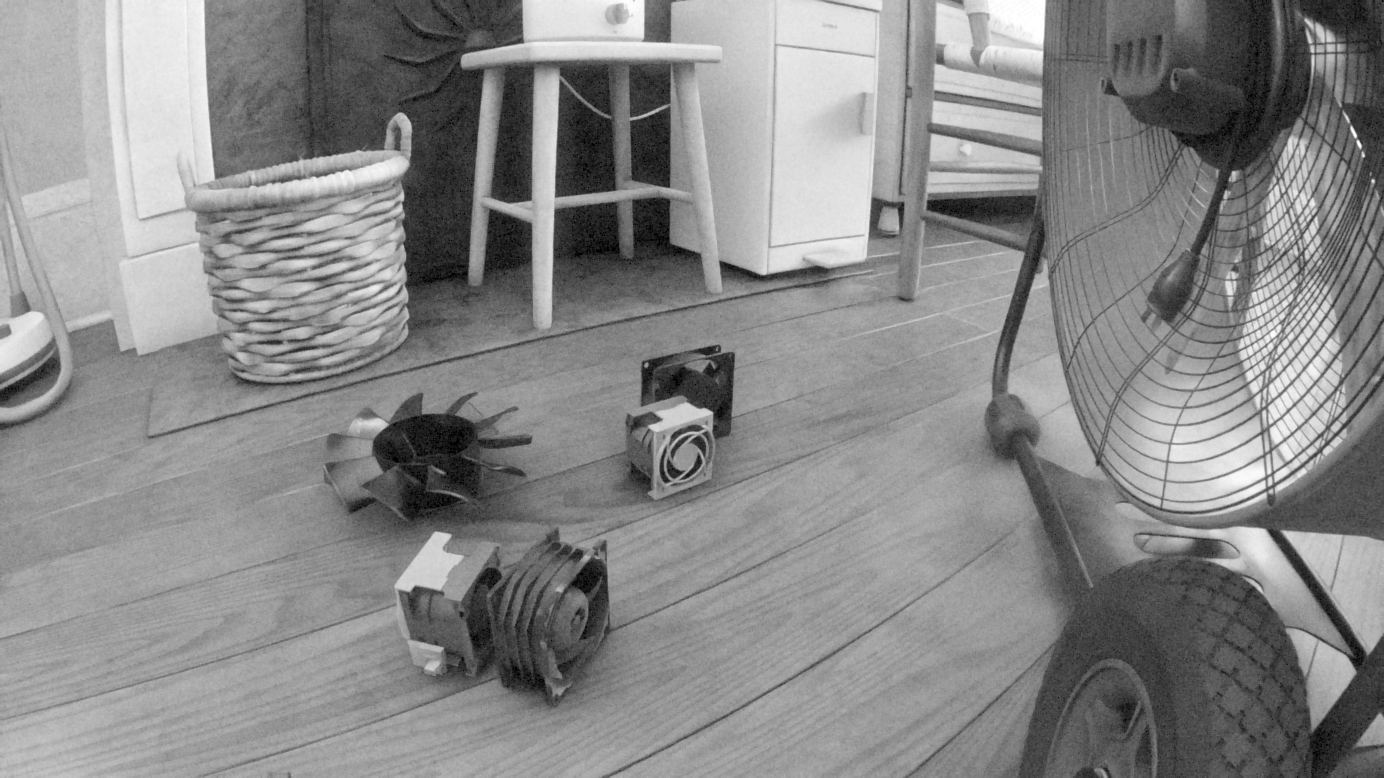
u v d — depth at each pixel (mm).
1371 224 165
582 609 446
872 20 1152
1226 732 153
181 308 997
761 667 456
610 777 376
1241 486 428
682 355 697
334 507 619
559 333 1010
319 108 1034
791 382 869
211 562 534
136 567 516
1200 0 275
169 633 451
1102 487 574
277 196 733
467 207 1255
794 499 640
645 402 697
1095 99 627
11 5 812
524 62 886
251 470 673
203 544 555
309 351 842
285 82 997
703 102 1234
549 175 954
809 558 561
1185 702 174
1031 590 510
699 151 1076
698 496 646
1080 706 276
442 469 593
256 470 673
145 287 947
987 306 1175
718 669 455
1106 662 252
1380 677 137
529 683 442
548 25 951
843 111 1192
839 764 380
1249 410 519
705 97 1225
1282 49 260
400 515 547
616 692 437
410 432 667
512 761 384
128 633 443
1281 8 251
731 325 1052
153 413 779
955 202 2232
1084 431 508
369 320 881
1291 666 158
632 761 387
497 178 1265
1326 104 274
